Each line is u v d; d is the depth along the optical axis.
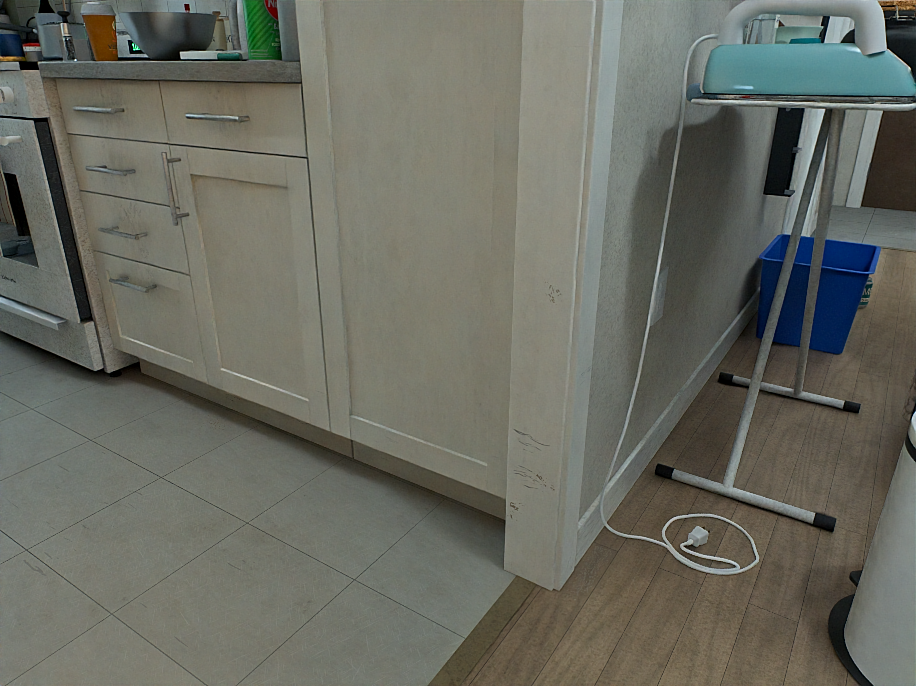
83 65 1.573
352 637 1.138
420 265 1.252
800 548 1.347
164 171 1.515
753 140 1.914
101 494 1.515
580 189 0.951
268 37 1.308
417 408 1.380
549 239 1.003
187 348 1.799
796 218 1.577
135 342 1.930
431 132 1.144
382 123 1.195
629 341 1.316
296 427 1.743
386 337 1.364
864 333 2.414
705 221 1.635
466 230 1.169
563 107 0.925
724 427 1.793
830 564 1.304
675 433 1.764
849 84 0.914
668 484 1.551
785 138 2.150
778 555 1.328
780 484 1.551
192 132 1.484
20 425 1.803
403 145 1.185
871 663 1.031
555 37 0.900
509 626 1.161
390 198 1.241
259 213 1.459
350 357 1.445
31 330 2.149
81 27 2.196
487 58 1.042
